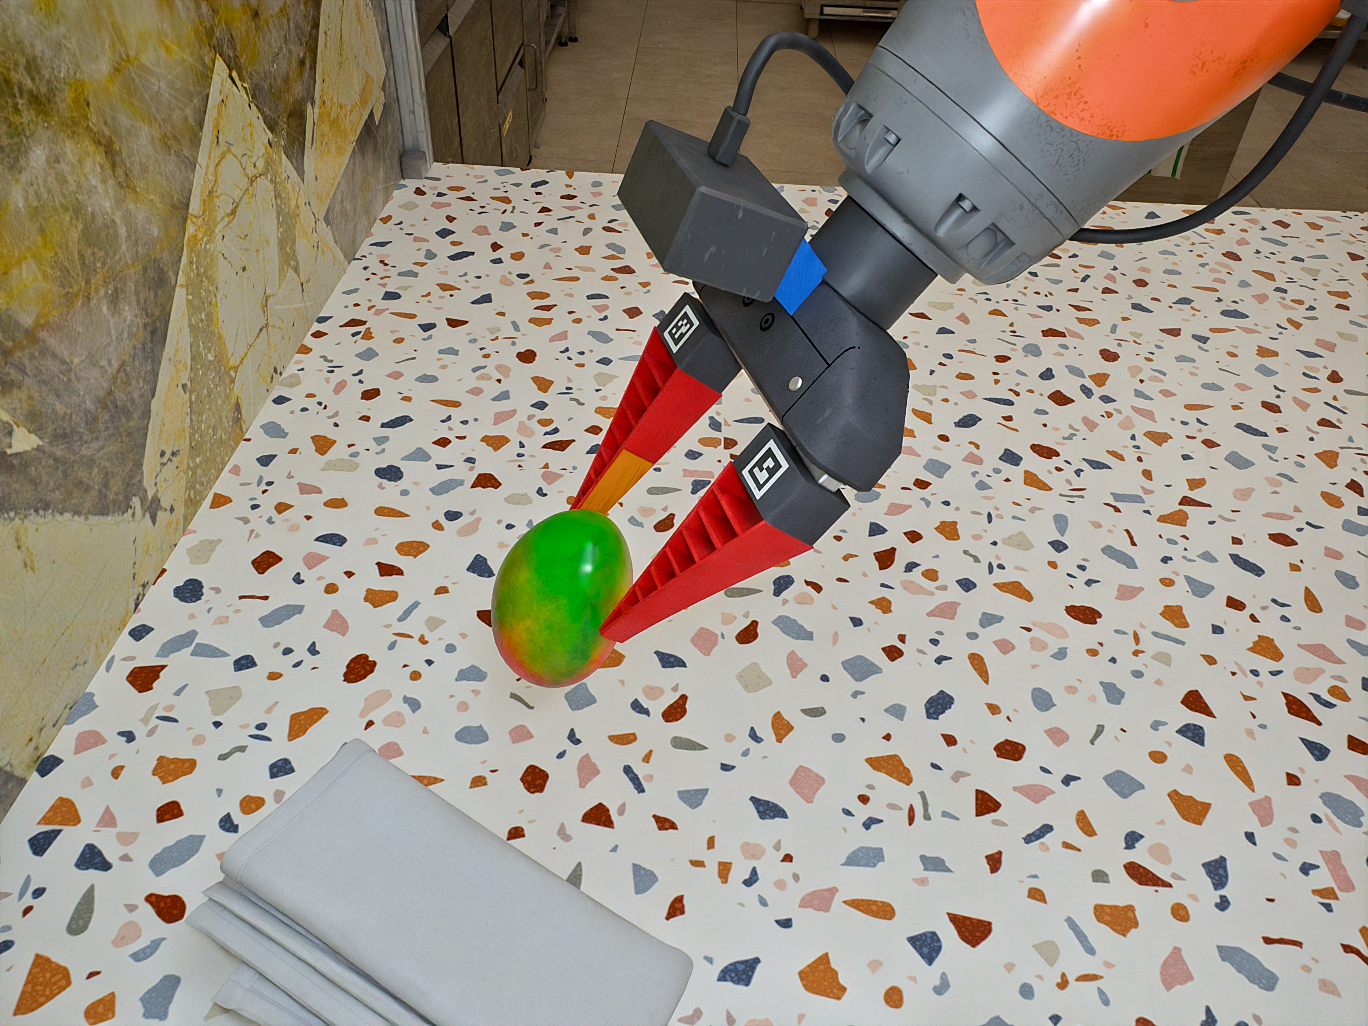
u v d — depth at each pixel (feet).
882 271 1.322
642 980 1.803
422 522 2.815
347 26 3.759
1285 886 2.104
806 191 4.620
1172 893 2.078
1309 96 1.221
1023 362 3.593
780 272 1.236
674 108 12.870
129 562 2.482
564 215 4.319
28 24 2.032
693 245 1.179
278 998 1.733
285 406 3.194
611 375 3.414
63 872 2.007
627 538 2.804
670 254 1.180
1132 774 2.291
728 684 2.429
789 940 1.962
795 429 1.281
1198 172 8.100
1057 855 2.128
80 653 2.307
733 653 2.504
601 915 1.857
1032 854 2.127
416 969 1.701
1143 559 2.836
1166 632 2.629
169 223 2.581
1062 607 2.679
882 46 1.266
